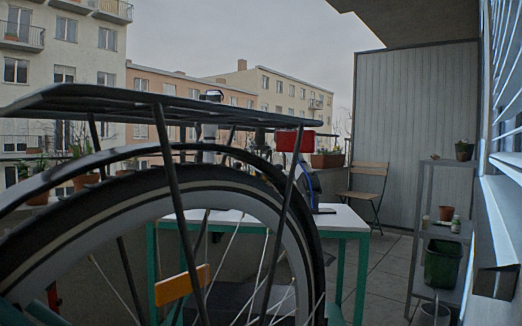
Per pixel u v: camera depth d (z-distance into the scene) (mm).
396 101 3111
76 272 1159
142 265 1409
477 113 2630
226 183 370
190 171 328
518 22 496
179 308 438
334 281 2069
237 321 1117
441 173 2874
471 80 2650
